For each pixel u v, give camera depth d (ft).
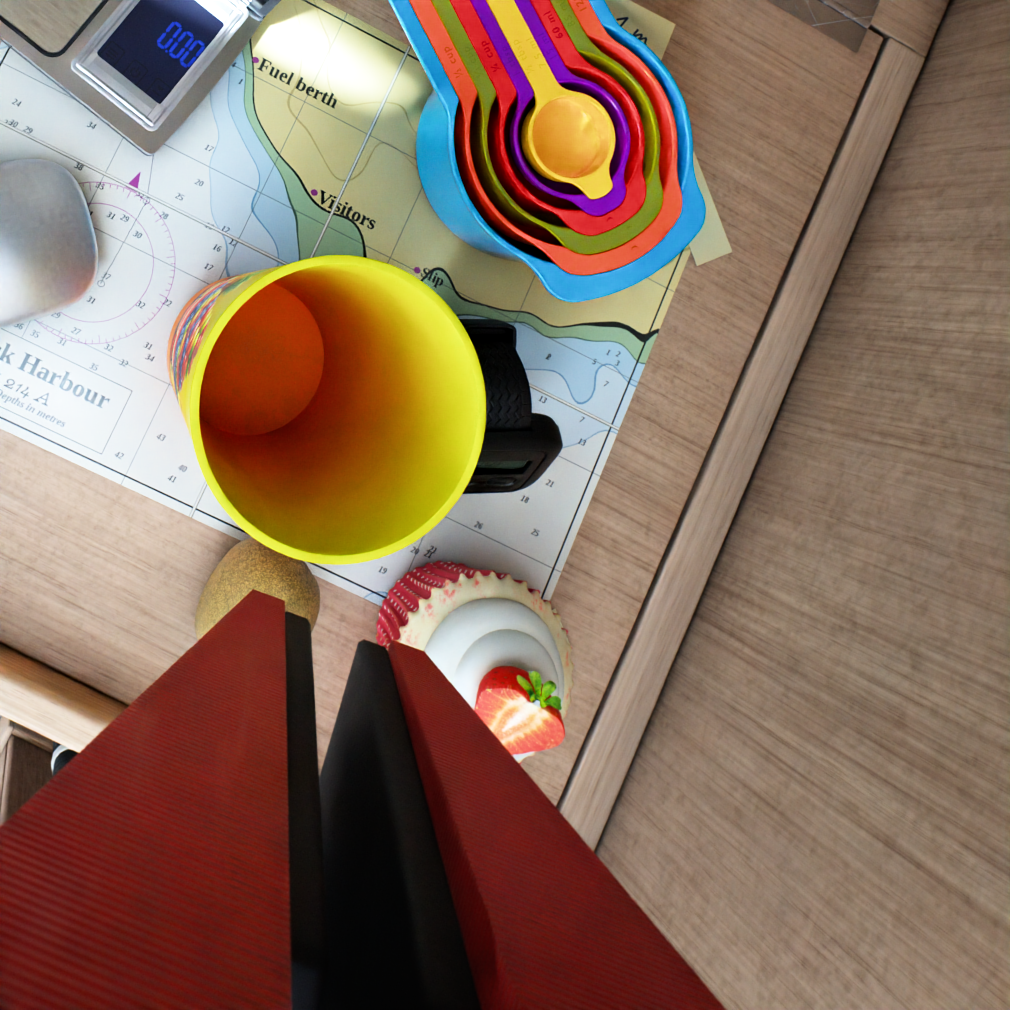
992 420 1.047
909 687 0.985
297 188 1.253
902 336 1.207
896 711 0.985
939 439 1.092
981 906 0.837
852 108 1.379
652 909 1.123
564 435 1.274
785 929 0.976
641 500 1.281
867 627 1.058
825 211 1.358
